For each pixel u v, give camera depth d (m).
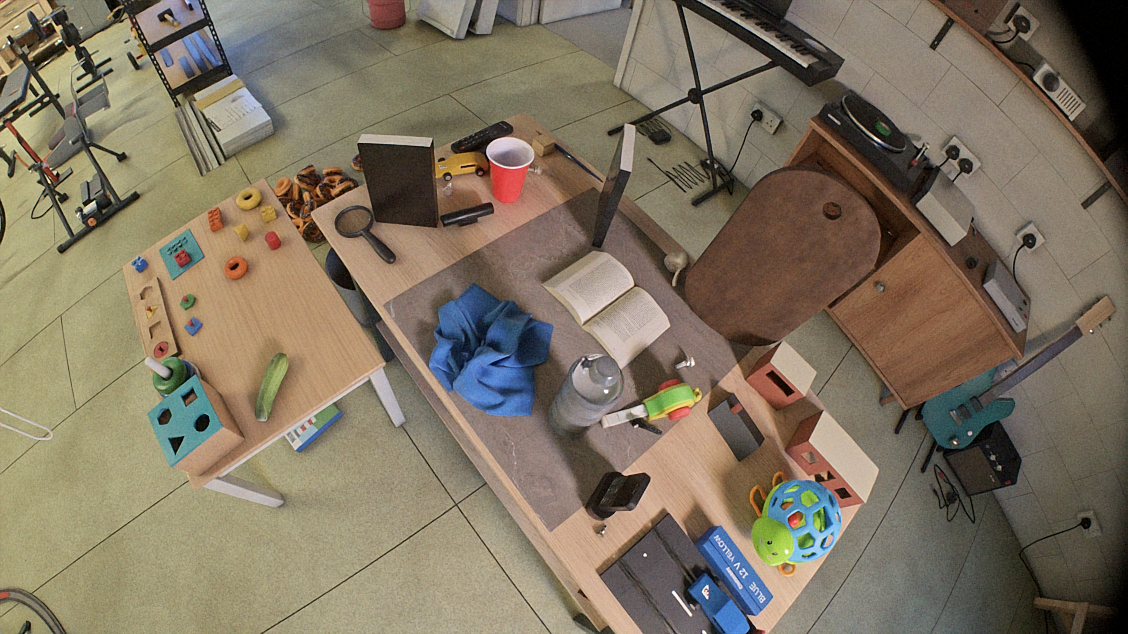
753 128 1.745
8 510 1.291
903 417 1.456
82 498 1.338
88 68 2.572
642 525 0.651
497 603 1.254
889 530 1.282
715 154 2.032
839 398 1.512
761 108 1.614
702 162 2.011
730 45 1.565
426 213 0.842
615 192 0.719
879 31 0.977
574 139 2.065
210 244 1.174
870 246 0.444
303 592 1.257
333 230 0.879
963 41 0.726
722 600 0.565
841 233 0.467
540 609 1.246
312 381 1.004
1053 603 0.907
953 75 0.828
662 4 1.699
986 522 1.244
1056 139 0.592
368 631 1.215
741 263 0.632
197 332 1.057
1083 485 0.808
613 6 2.763
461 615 1.240
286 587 1.261
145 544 1.288
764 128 1.693
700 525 0.648
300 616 1.226
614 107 2.200
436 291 0.817
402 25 2.600
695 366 0.759
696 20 1.617
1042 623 0.977
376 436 1.463
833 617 1.173
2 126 1.961
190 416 0.843
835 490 0.660
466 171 0.929
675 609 0.589
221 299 1.096
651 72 2.040
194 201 1.920
